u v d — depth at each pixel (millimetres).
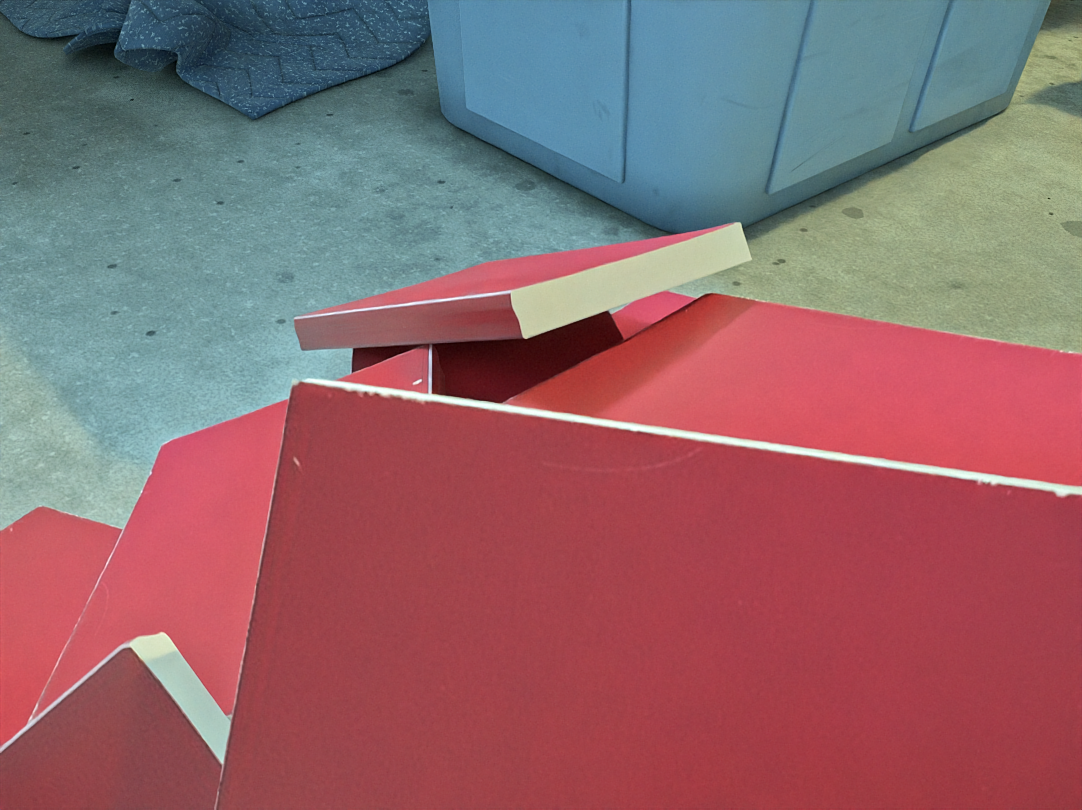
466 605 208
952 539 198
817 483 203
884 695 196
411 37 999
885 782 193
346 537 213
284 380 580
